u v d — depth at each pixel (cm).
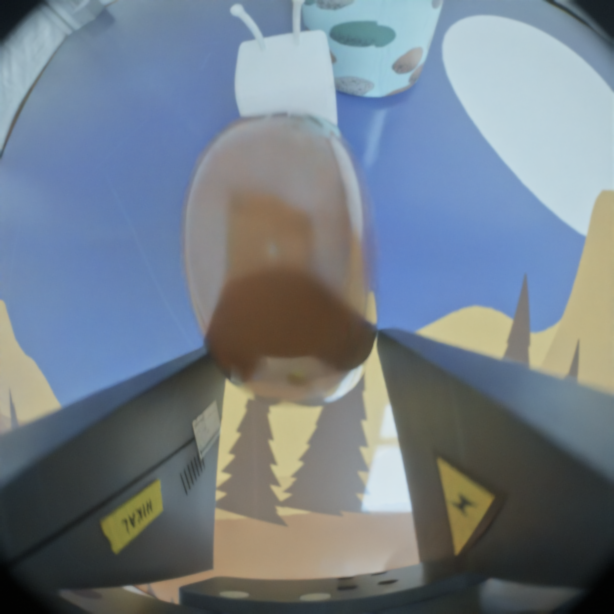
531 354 13.8
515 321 14.0
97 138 17.8
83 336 17.3
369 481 14.7
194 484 5.7
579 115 13.1
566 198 13.5
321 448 15.1
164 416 5.2
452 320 14.5
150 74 17.5
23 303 18.6
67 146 18.4
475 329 14.3
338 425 15.0
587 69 12.5
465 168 14.5
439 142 14.7
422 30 9.2
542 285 13.7
